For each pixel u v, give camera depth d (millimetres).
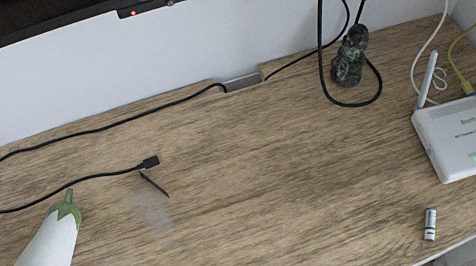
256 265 570
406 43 747
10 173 641
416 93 695
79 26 520
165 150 655
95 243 588
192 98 699
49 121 661
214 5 575
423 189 615
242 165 641
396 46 743
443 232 583
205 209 609
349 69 651
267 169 637
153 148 657
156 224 600
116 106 694
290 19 658
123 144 661
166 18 565
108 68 608
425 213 597
